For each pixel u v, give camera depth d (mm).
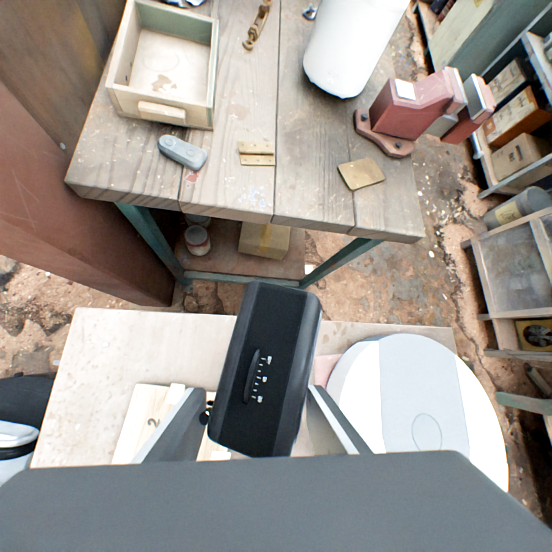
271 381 80
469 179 1947
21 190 290
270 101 496
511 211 1644
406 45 2349
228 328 399
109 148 381
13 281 1014
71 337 345
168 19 449
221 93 471
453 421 370
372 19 397
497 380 1432
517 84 1740
